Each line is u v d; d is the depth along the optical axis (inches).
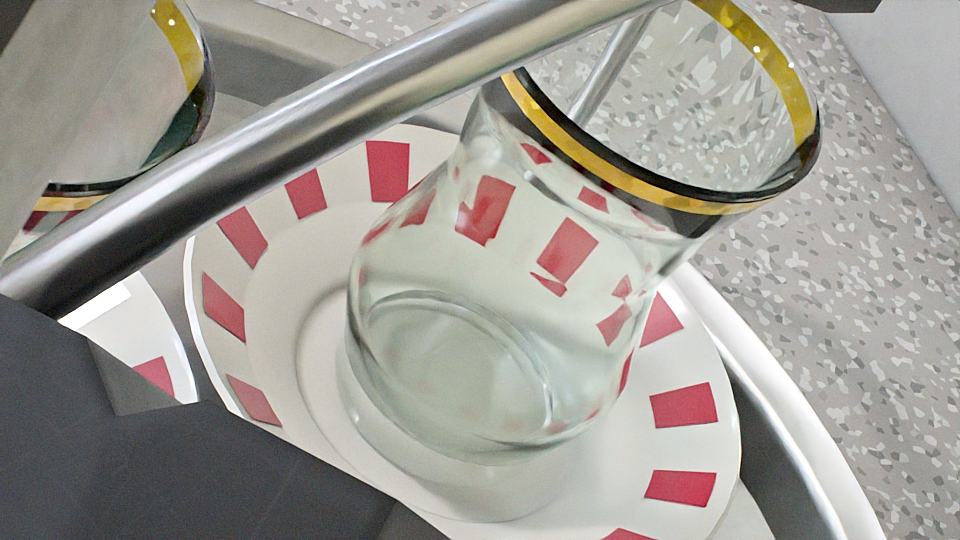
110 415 2.68
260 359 17.03
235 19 19.32
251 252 17.52
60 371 2.72
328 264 18.13
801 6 24.32
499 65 2.98
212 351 16.41
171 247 3.09
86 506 2.65
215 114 19.30
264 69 19.46
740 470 19.15
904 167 23.23
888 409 20.70
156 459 2.65
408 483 17.24
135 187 3.08
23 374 2.74
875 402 20.69
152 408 2.82
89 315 16.38
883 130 23.49
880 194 22.75
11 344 2.76
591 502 17.62
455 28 2.98
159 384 16.09
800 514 18.74
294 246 17.94
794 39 23.87
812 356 20.73
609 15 2.95
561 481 17.90
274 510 2.58
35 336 2.75
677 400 18.36
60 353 2.73
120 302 16.43
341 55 19.59
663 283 18.92
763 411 19.07
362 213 18.45
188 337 17.59
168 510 2.62
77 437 2.69
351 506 2.55
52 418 2.71
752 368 19.23
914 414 20.81
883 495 19.94
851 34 24.21
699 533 17.26
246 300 17.27
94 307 16.41
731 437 18.06
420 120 19.68
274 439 2.61
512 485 17.67
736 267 21.08
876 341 21.25
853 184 22.67
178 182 3.05
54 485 2.67
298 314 17.72
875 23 23.93
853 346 21.06
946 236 22.77
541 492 17.75
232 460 2.62
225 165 3.03
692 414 18.25
